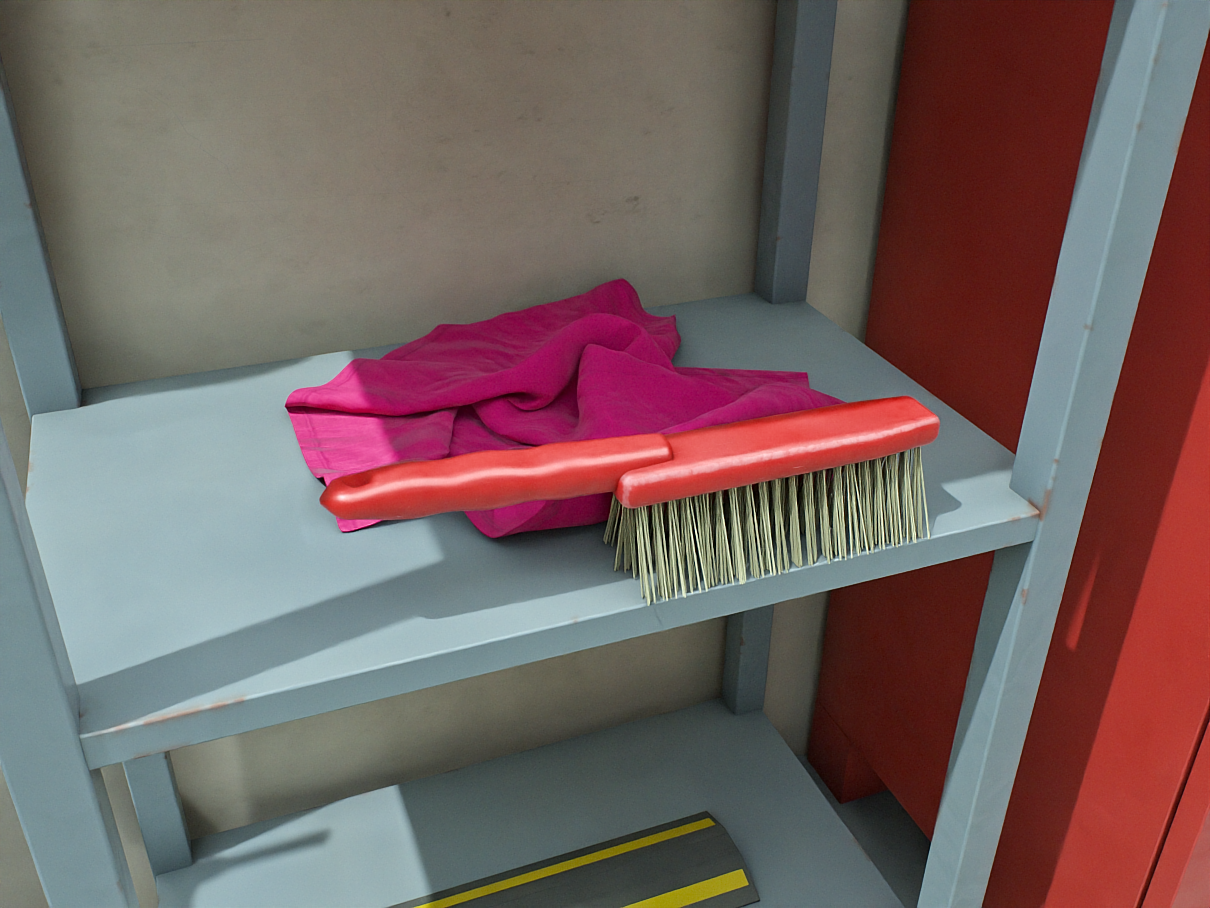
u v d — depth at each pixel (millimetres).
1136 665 676
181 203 667
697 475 493
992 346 748
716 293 831
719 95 759
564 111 725
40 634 405
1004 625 619
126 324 688
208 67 638
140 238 668
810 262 849
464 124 706
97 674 463
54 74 613
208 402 666
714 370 707
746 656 961
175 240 676
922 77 767
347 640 483
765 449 506
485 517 557
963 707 668
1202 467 606
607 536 540
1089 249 515
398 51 671
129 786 795
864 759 1043
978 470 610
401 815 891
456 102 698
